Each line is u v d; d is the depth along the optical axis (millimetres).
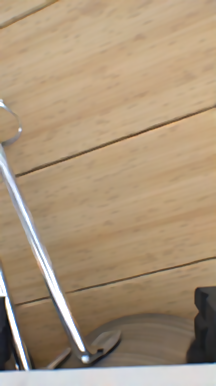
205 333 93
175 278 117
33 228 94
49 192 120
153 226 115
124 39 104
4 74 114
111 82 108
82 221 119
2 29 111
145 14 101
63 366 93
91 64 108
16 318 93
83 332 129
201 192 109
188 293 117
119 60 106
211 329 84
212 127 104
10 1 109
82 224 120
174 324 107
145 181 112
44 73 111
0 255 129
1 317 92
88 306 126
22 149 118
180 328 104
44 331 132
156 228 115
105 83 108
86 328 128
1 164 101
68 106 112
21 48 111
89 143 113
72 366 89
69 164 116
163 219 114
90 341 106
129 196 114
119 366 81
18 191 98
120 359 85
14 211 124
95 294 125
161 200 112
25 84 113
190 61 102
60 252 124
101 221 118
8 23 111
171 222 113
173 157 109
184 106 105
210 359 86
